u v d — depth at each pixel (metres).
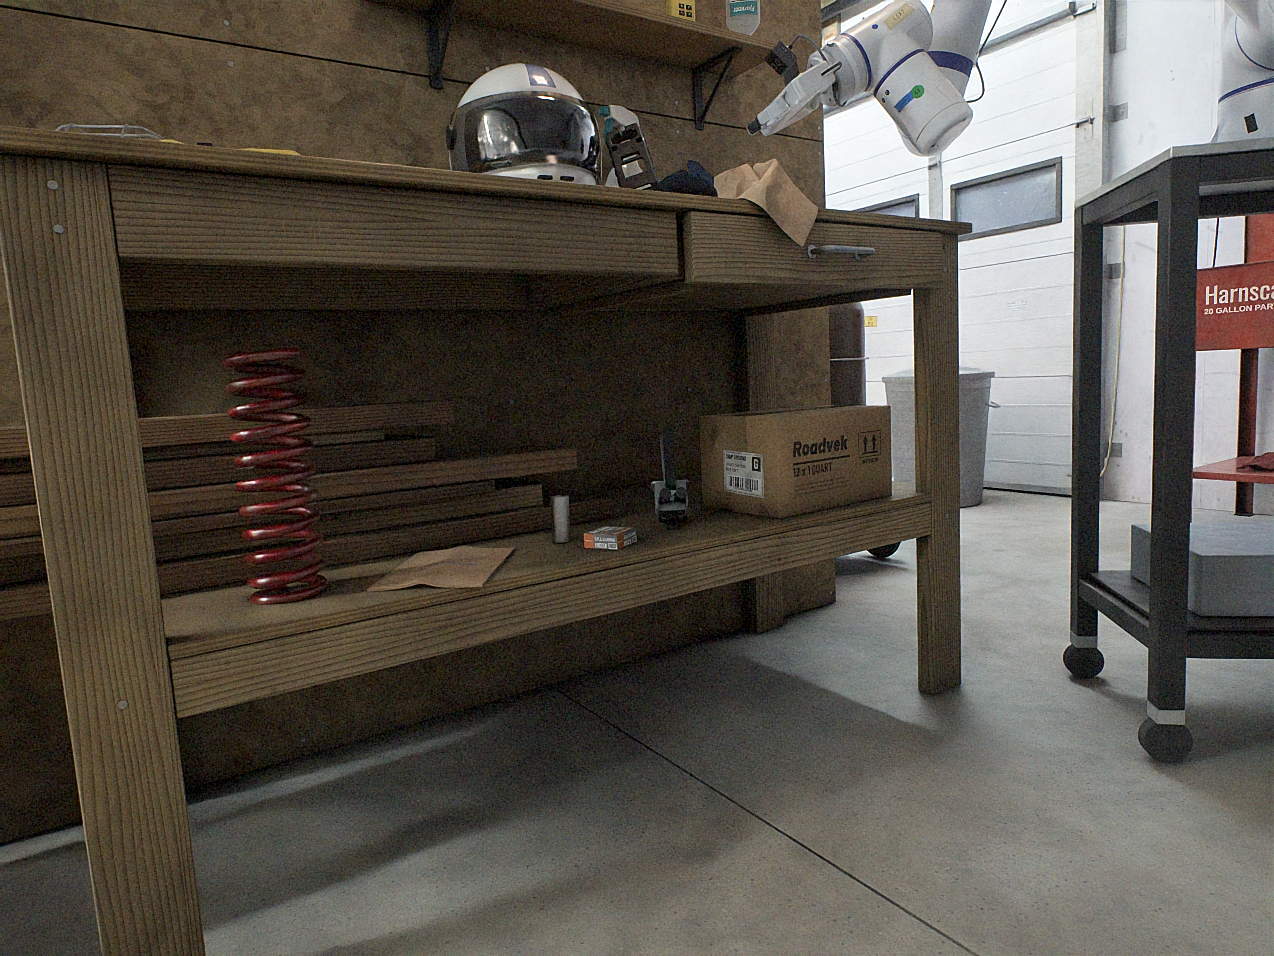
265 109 1.326
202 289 1.254
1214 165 1.135
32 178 0.732
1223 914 0.914
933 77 1.281
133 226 0.778
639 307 1.662
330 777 1.352
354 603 0.943
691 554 1.192
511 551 1.170
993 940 0.892
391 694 1.511
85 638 0.778
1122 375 3.386
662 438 1.364
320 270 1.349
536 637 1.676
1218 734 1.336
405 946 0.933
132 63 1.220
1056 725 1.399
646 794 1.243
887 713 1.483
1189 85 3.070
